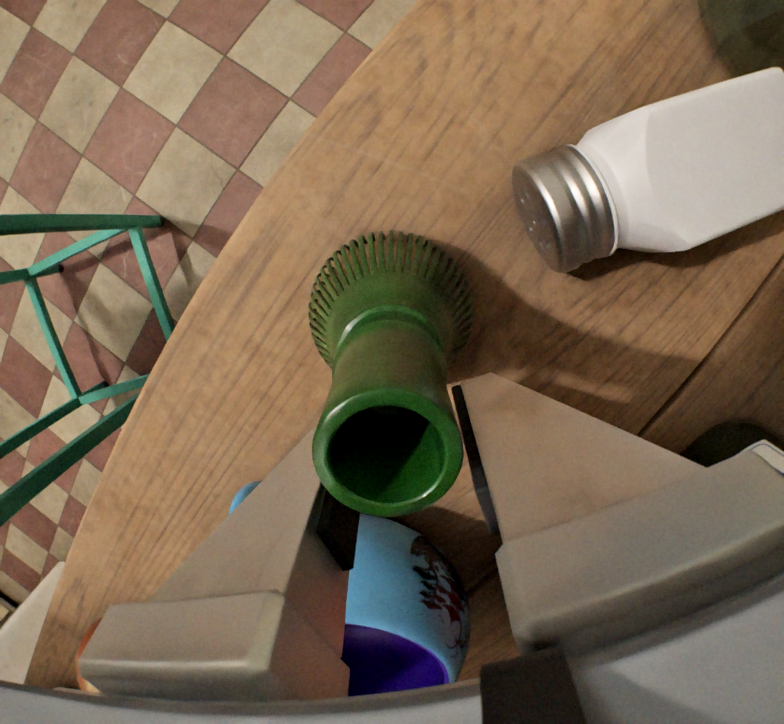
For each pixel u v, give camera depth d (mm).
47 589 1059
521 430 59
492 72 131
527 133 138
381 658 192
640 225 110
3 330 968
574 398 170
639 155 100
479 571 199
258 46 775
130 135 826
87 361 999
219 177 867
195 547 195
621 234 115
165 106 809
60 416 820
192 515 188
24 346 984
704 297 156
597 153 109
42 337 977
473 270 154
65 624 225
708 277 153
